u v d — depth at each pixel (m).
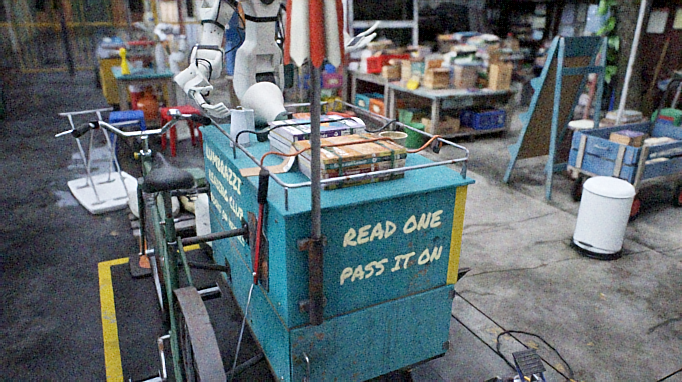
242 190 1.588
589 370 2.036
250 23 2.354
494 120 5.542
